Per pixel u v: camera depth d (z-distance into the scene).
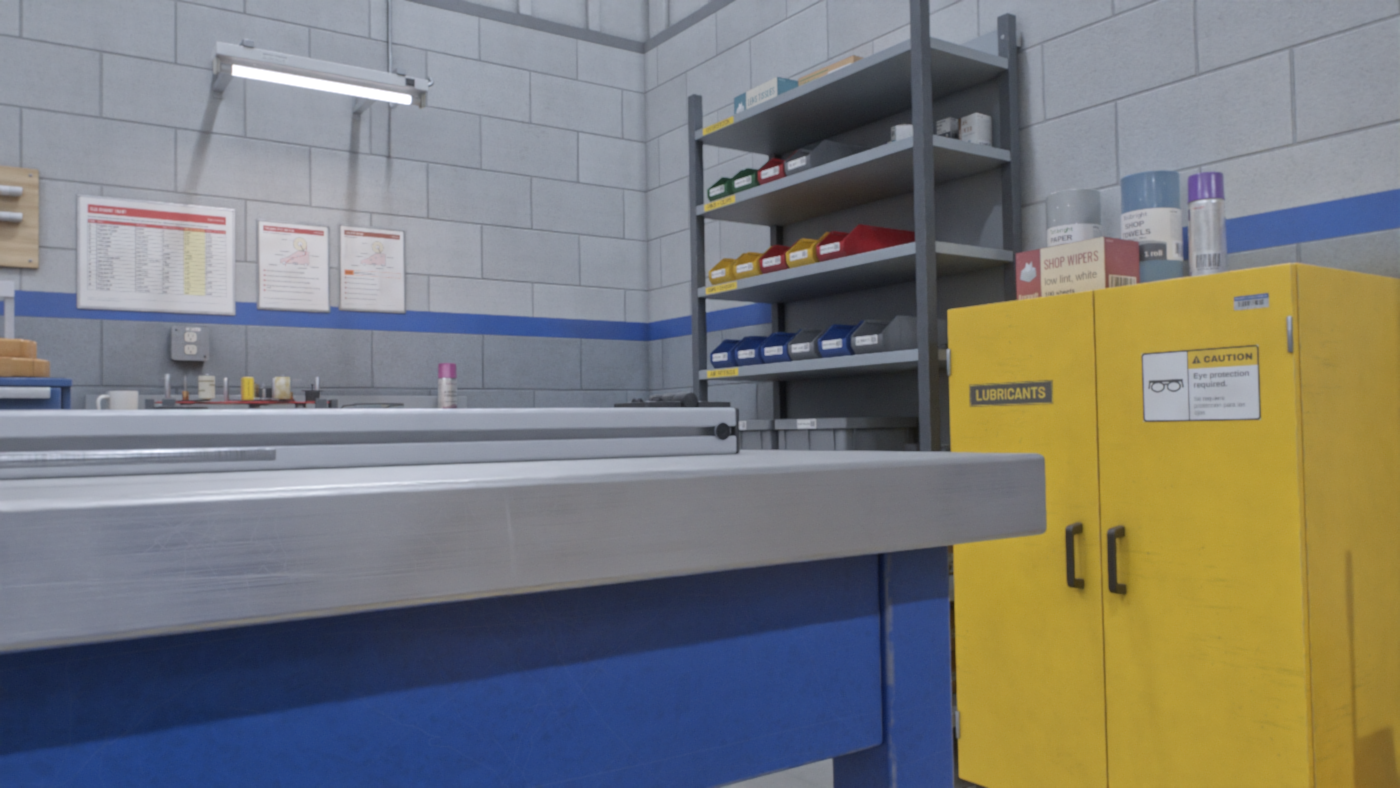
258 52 2.962
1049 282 2.288
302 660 0.387
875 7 3.158
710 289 3.215
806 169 2.897
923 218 2.485
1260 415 1.785
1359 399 1.867
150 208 3.204
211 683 0.369
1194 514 1.882
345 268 3.537
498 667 0.432
